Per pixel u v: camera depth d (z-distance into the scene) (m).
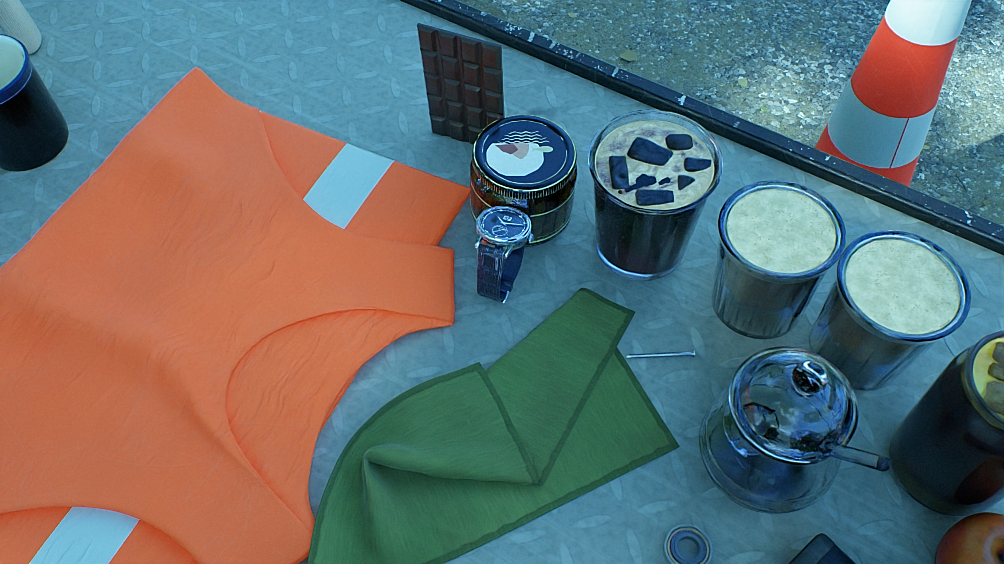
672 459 0.613
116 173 0.723
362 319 0.670
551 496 0.600
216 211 0.726
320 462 0.619
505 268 0.696
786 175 0.745
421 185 0.745
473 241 0.718
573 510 0.595
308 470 0.606
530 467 0.601
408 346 0.667
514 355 0.649
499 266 0.640
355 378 0.654
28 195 0.757
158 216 0.725
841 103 1.509
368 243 0.705
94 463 0.613
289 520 0.584
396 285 0.681
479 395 0.633
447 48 0.686
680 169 0.623
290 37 0.854
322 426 0.631
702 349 0.658
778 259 0.592
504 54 0.833
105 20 0.875
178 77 0.829
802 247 0.597
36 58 0.849
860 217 0.720
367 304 0.671
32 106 0.732
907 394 0.634
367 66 0.830
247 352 0.659
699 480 0.604
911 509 0.589
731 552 0.577
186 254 0.706
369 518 0.583
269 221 0.722
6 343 0.654
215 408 0.630
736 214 0.615
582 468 0.610
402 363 0.659
